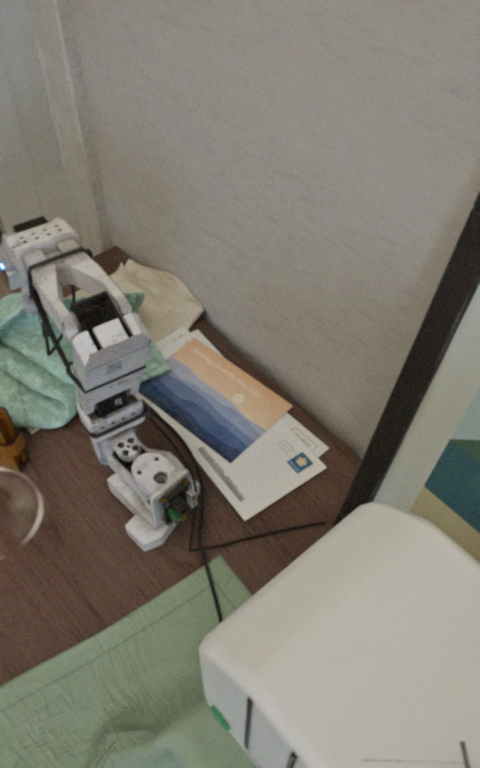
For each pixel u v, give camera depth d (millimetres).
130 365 536
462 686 297
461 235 435
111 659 587
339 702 292
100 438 627
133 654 590
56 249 569
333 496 691
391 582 326
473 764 278
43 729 552
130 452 631
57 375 742
